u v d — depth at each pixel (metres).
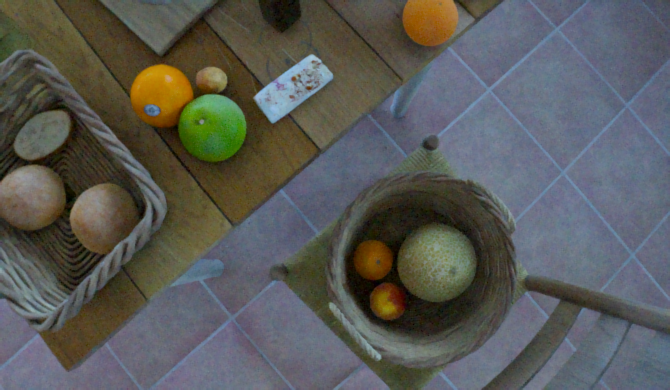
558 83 1.432
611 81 1.438
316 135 0.608
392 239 0.891
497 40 1.449
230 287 1.320
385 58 0.626
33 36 0.623
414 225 0.897
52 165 0.591
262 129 0.608
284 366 1.290
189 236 0.586
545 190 1.380
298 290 0.888
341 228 0.727
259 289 1.321
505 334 1.314
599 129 1.412
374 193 0.742
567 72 1.438
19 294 0.494
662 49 1.461
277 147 0.605
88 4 0.632
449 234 0.775
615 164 1.396
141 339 1.292
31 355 1.276
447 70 1.429
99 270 0.493
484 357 1.303
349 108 0.614
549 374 1.298
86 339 0.563
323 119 0.612
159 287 0.576
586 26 1.465
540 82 1.430
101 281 0.491
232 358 1.290
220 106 0.535
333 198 1.363
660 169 1.397
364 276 0.832
